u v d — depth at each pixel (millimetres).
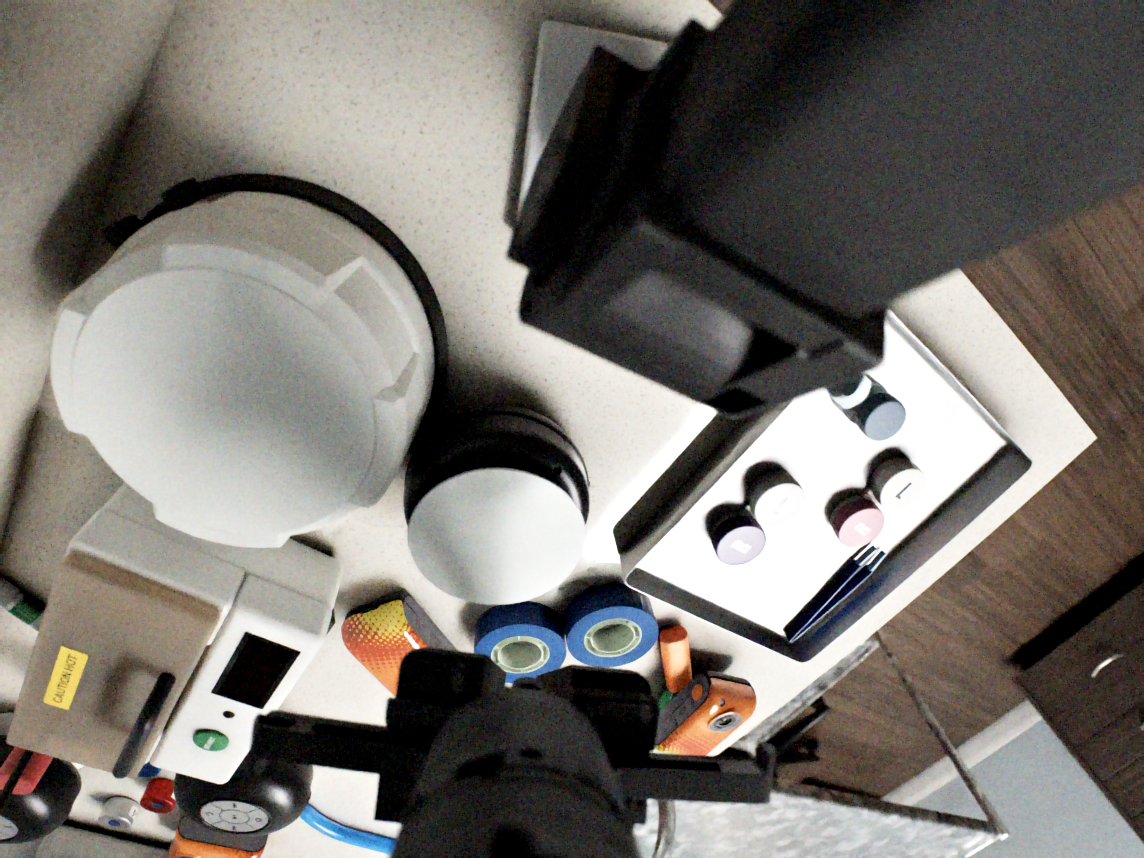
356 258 215
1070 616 2018
